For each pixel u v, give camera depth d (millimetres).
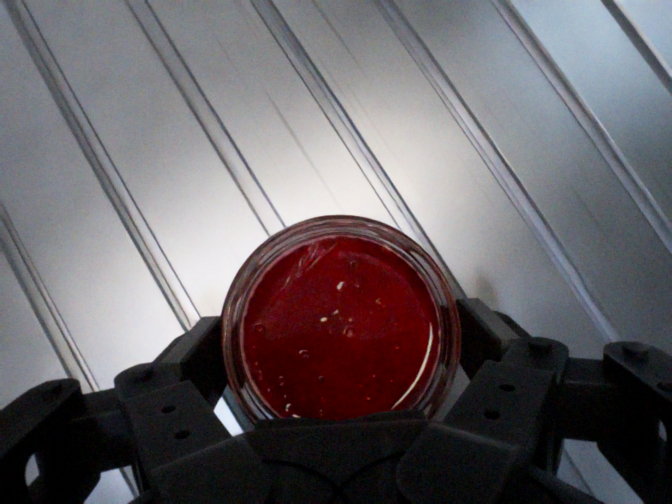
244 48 230
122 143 220
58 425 84
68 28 228
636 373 81
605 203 227
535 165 228
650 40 241
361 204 221
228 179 220
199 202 218
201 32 231
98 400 96
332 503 56
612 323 219
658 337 218
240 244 216
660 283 222
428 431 57
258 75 228
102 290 210
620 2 244
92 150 231
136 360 206
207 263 214
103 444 91
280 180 221
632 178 232
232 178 220
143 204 217
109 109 223
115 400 95
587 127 241
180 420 68
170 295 216
